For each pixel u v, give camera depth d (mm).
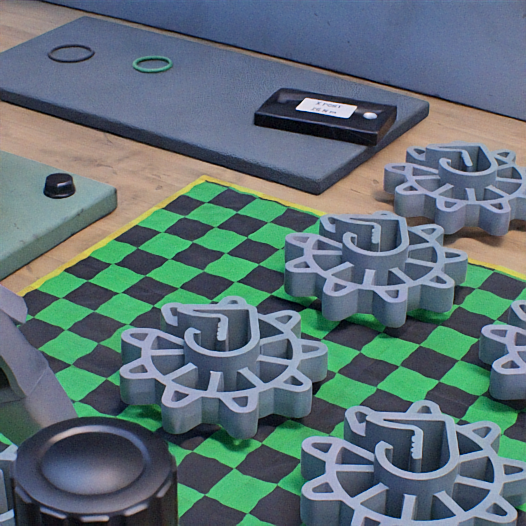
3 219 762
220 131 876
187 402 594
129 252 759
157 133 876
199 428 617
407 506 534
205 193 822
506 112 931
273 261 751
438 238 730
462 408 632
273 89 939
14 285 728
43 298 714
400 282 691
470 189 783
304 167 831
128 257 754
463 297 718
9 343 382
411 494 540
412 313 705
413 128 914
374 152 872
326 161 839
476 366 663
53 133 901
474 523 530
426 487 538
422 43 946
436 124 921
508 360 625
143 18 1081
